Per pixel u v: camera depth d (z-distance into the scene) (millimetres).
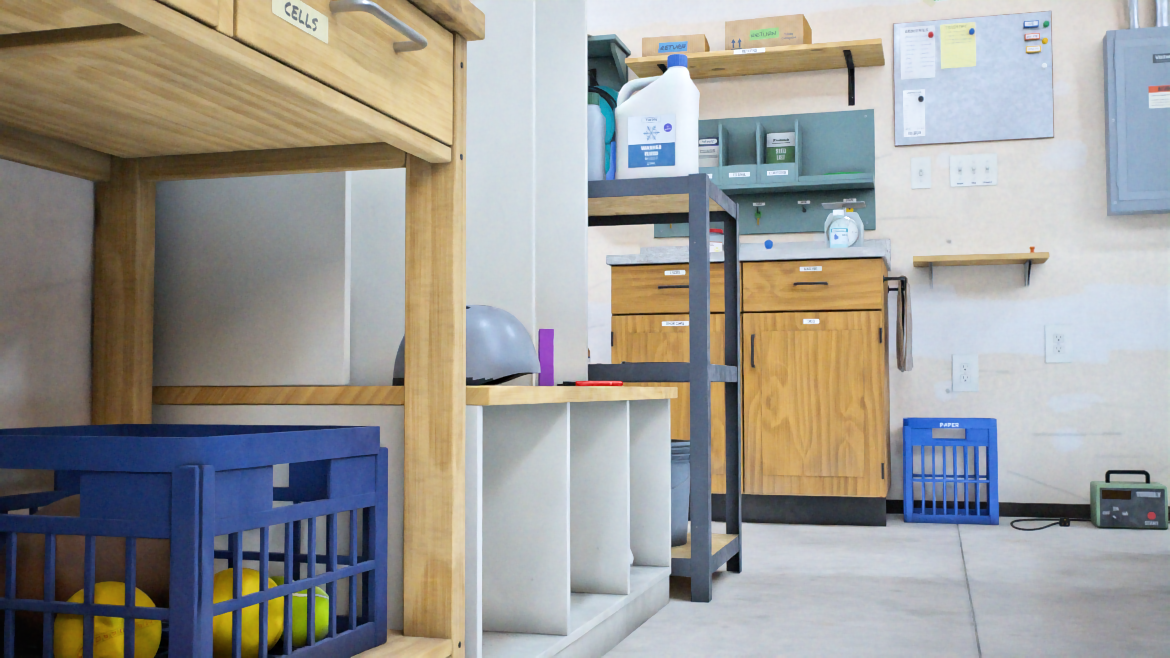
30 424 1457
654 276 4126
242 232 1594
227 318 1594
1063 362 4235
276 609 1218
